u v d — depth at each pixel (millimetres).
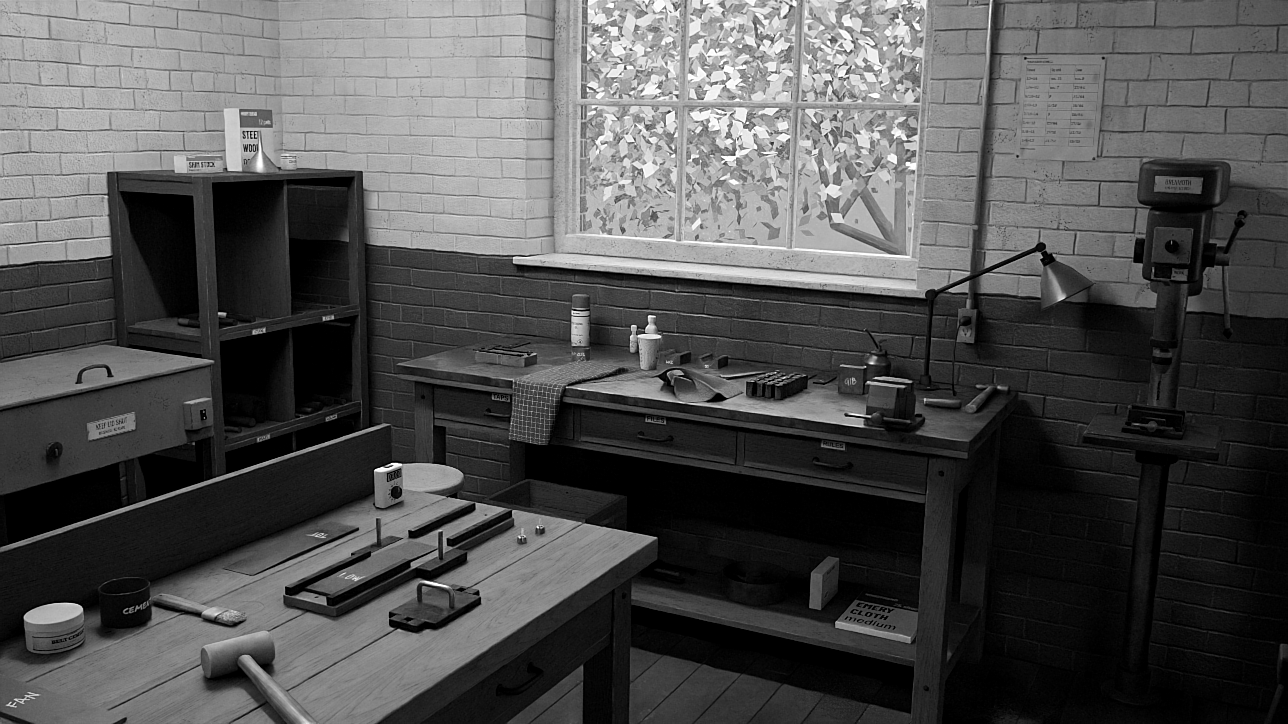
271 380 4585
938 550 3299
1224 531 3596
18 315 4005
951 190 3794
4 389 3446
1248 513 3558
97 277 4264
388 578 2196
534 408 3754
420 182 4717
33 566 1978
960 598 3892
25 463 3351
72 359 3883
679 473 4406
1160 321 3164
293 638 1978
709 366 4040
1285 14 3306
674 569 4132
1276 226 3401
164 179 4114
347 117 4827
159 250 4454
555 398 3715
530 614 2095
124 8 4245
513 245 4570
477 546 2424
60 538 2018
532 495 4455
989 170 3731
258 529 2432
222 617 2028
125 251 4281
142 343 4302
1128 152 3544
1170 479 3641
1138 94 3506
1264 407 3491
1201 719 3571
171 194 4476
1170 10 3432
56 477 3445
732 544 4355
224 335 4193
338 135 4863
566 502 4391
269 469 2441
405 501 2699
